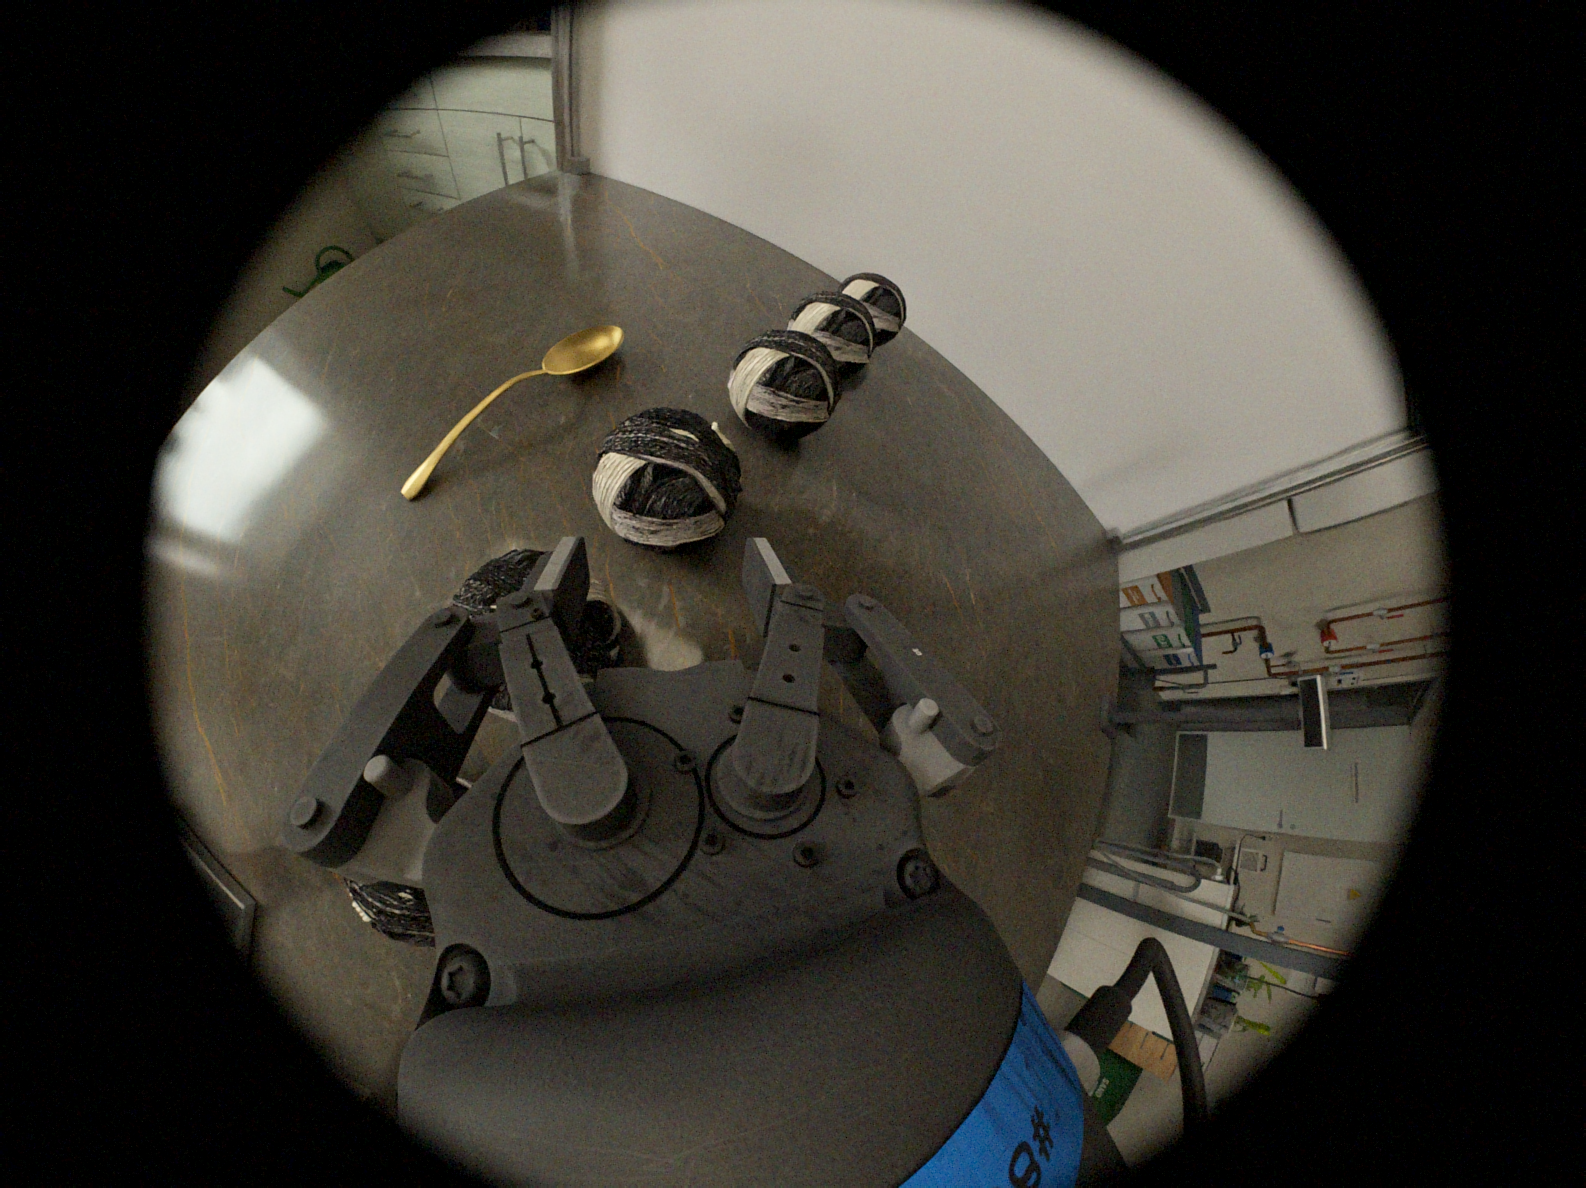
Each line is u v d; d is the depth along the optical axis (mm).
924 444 370
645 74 153
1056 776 352
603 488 162
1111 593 512
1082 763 380
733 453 193
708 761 51
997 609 357
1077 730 386
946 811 280
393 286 164
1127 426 381
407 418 170
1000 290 324
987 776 306
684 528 181
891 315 305
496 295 213
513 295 220
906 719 75
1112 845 970
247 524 96
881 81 144
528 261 231
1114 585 526
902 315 313
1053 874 324
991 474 414
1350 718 875
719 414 277
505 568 125
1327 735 138
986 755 63
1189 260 161
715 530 203
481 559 186
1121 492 478
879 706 88
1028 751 337
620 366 251
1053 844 332
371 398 156
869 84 150
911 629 303
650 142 248
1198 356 237
